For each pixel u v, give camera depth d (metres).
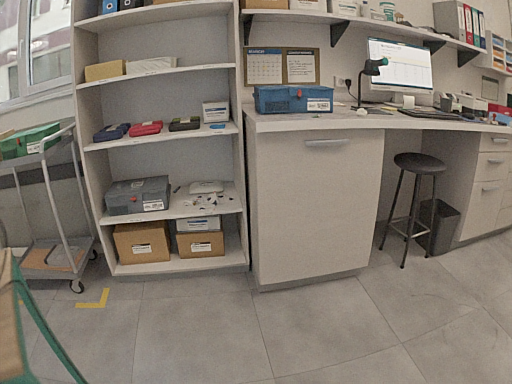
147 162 1.774
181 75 1.616
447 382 0.906
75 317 1.340
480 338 1.071
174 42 1.531
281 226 1.395
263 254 1.437
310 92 1.323
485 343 1.031
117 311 1.427
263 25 1.590
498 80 1.992
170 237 1.910
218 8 1.301
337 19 1.415
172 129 1.424
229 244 1.875
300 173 1.312
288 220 1.390
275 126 1.172
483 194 1.611
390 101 1.840
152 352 1.196
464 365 0.958
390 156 2.048
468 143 1.551
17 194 1.651
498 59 1.683
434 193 1.607
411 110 1.432
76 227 1.841
